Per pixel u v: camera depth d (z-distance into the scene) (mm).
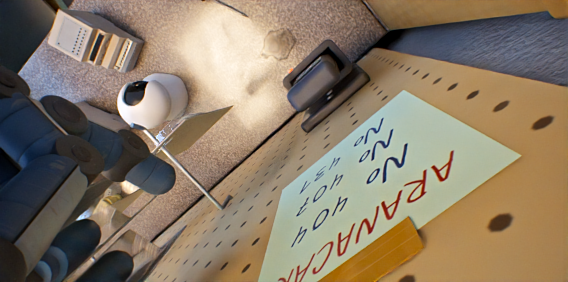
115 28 577
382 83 294
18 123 115
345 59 402
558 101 100
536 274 64
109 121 604
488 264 74
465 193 97
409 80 239
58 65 627
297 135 408
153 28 591
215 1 555
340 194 164
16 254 82
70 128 145
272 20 566
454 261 82
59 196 103
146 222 694
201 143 637
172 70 606
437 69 211
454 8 245
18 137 115
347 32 559
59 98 152
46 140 117
